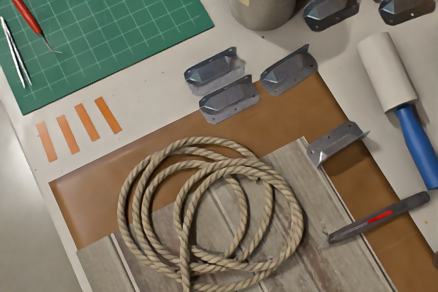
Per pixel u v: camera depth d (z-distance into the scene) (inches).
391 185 28.80
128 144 29.71
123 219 28.07
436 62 30.96
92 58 31.22
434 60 31.00
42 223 64.22
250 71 30.96
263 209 28.47
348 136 29.46
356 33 31.60
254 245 27.52
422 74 30.74
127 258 27.80
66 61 31.18
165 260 27.74
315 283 27.28
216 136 29.78
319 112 30.12
